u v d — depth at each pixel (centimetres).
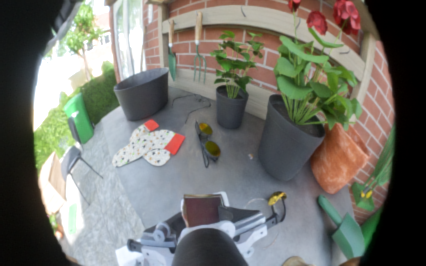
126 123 36.1
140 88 31.8
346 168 11.4
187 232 6.6
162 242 6.8
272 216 9.3
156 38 63.5
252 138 34.5
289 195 19.8
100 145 122.7
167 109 45.0
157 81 36.7
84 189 60.5
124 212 69.6
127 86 43.8
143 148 27.0
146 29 64.4
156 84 36.8
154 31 61.3
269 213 17.5
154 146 28.3
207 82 51.2
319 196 16.4
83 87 110.4
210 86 51.3
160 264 26.3
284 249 11.5
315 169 22.3
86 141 116.5
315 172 22.1
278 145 19.8
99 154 109.3
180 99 52.5
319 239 9.8
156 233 6.7
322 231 10.7
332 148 16.1
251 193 21.3
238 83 30.1
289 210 17.1
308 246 9.9
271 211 17.8
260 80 43.3
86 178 72.4
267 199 19.9
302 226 13.6
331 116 10.0
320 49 19.4
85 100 123.0
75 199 42.1
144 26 61.3
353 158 9.3
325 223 11.6
